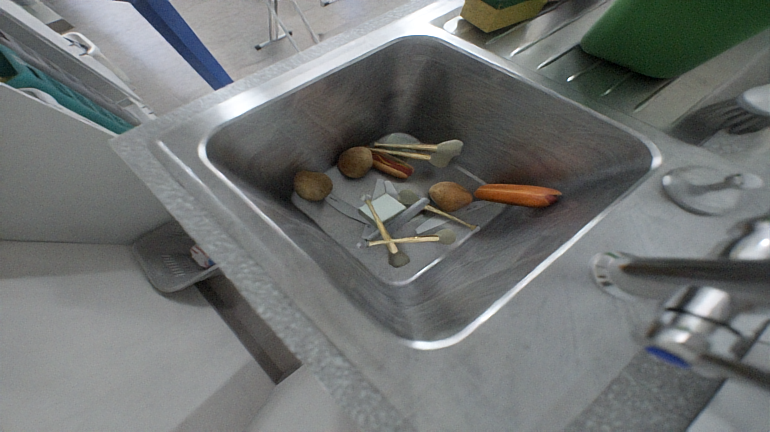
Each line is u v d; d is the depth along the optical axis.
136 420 0.479
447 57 0.269
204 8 1.830
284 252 0.171
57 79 0.825
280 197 0.354
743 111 0.189
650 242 0.166
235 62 1.577
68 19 1.828
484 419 0.131
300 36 1.663
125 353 0.567
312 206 0.400
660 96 0.225
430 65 0.292
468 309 0.172
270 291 0.163
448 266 0.301
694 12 0.181
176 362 0.638
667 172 0.186
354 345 0.146
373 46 0.256
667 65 0.214
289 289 0.160
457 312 0.178
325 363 0.146
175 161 0.204
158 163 0.208
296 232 0.219
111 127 0.812
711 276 0.105
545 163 0.291
